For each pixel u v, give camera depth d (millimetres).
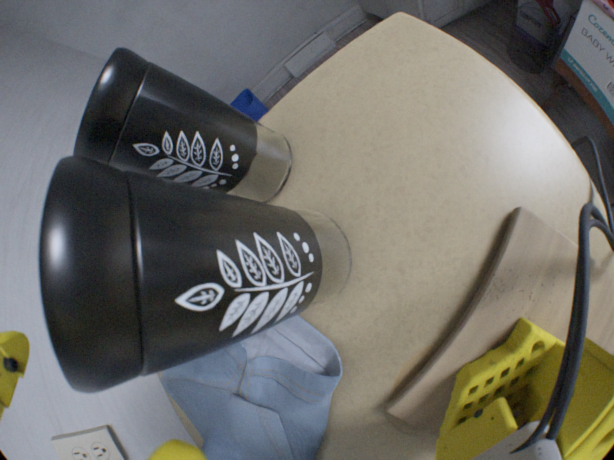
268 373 147
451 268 99
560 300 52
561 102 446
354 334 122
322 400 105
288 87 1365
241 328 54
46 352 127
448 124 103
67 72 346
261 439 137
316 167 146
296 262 75
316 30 1081
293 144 158
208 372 171
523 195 78
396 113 120
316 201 144
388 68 123
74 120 364
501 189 86
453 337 85
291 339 142
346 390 119
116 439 131
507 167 83
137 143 67
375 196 124
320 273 92
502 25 567
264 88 1348
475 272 91
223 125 98
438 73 104
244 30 901
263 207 79
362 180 129
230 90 1246
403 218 115
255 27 912
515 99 77
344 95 139
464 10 600
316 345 131
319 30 1081
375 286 120
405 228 114
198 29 763
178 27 689
